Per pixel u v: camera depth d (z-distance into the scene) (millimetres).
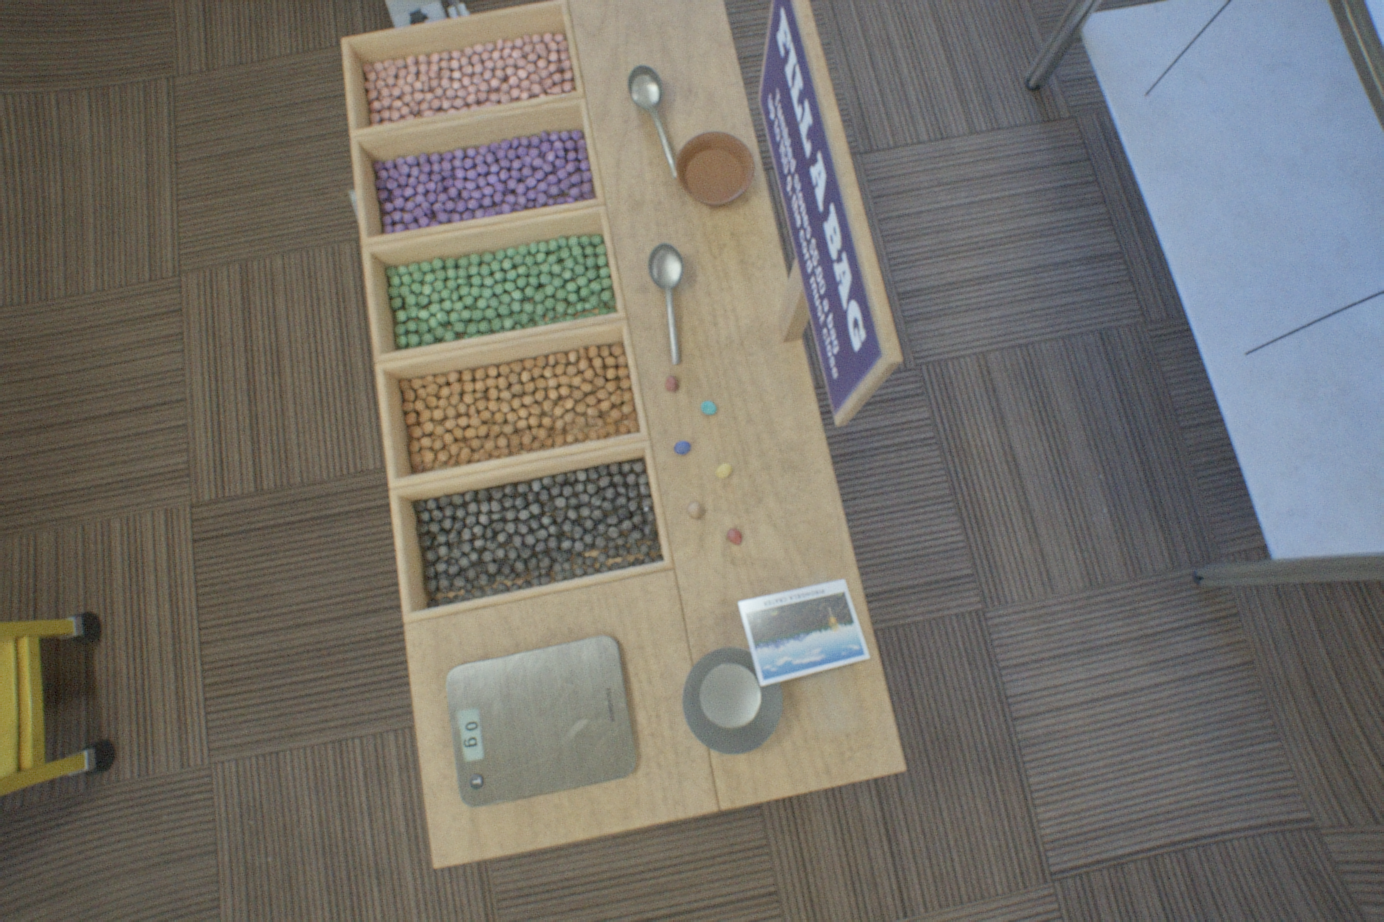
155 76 2091
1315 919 1650
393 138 1160
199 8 2139
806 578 1014
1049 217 2006
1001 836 1679
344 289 1954
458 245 1144
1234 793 1698
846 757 966
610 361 1129
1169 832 1680
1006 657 1764
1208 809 1691
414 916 1639
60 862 1662
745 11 2139
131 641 1762
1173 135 1799
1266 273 1724
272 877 1653
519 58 1240
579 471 1093
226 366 1909
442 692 981
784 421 1060
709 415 1062
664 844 1675
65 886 1653
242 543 1813
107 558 1803
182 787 1693
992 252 1984
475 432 1106
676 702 979
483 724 955
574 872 1661
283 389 1896
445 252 1156
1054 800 1696
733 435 1056
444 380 1122
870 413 1889
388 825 1680
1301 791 1701
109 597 1783
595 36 1193
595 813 950
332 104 2071
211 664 1752
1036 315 1947
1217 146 1794
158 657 1754
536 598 1007
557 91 1227
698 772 961
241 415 1881
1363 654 1767
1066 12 1839
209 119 2062
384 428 1056
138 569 1798
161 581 1792
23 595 1783
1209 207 1759
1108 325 1942
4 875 1661
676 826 1683
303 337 1926
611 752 949
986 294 1959
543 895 1651
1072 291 1961
